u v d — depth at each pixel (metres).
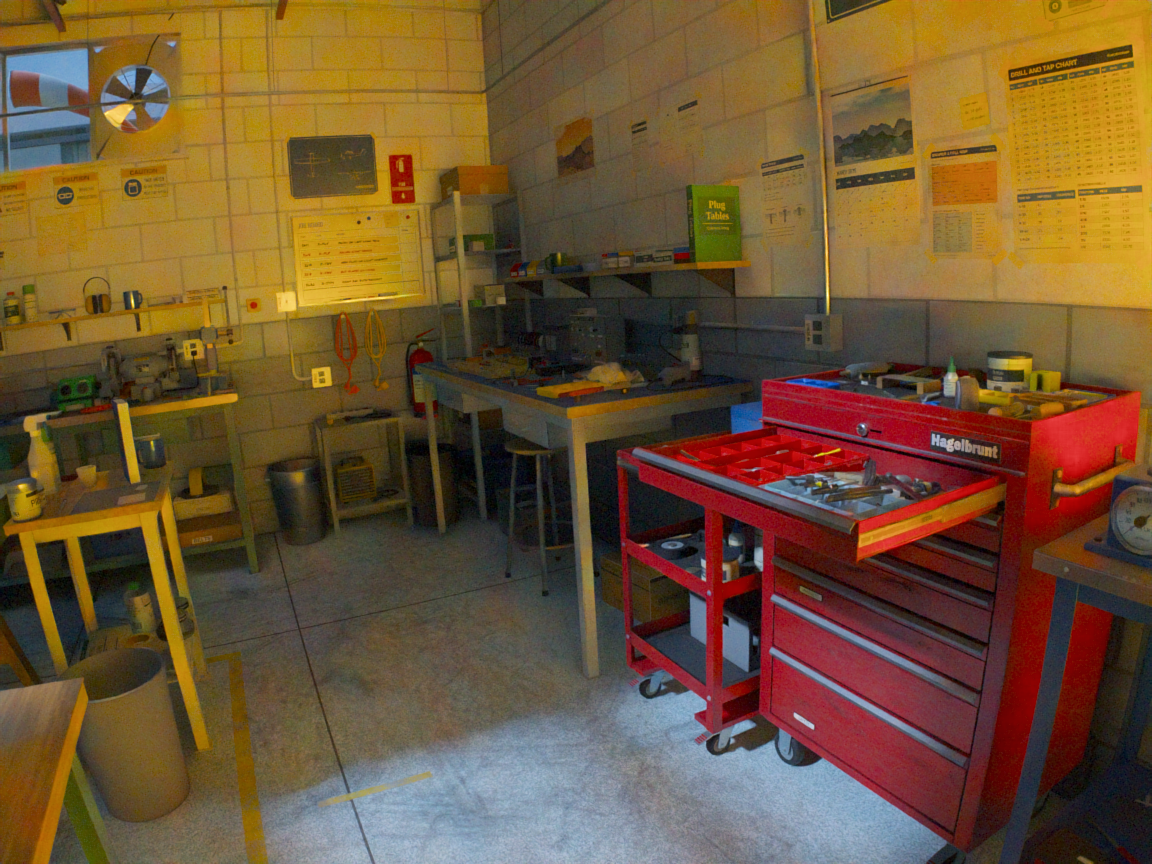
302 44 3.719
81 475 2.015
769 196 2.234
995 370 1.452
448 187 3.991
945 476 1.239
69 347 3.445
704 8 2.339
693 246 2.308
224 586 3.301
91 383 3.182
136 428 3.131
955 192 1.630
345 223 3.988
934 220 1.702
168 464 2.297
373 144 3.990
